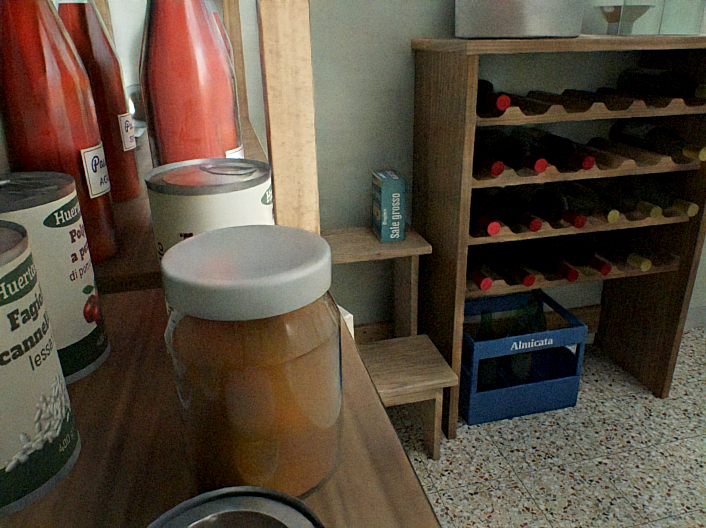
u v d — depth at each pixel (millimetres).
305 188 446
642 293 1631
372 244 1369
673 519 1216
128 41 1223
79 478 257
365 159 1456
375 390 317
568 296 1791
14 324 224
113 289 472
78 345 326
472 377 1446
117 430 288
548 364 1645
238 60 1242
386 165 1476
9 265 220
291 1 394
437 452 1381
